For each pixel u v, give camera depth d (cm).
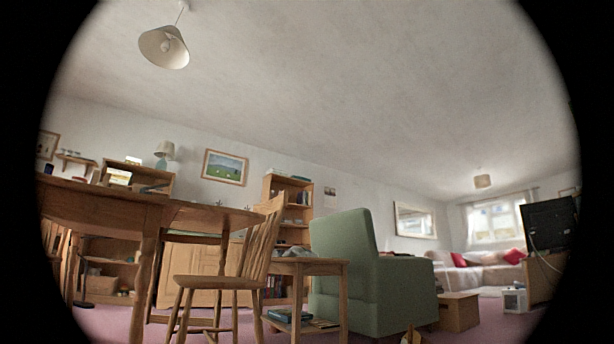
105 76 228.6
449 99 258.8
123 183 241.8
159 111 293.5
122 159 272.3
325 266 143.6
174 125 320.0
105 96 260.2
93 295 196.7
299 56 212.7
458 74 222.1
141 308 75.8
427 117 294.2
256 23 180.9
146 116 301.6
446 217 661.9
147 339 131.7
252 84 248.4
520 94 238.3
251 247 136.3
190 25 180.3
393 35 187.3
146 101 273.3
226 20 177.6
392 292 152.7
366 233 160.9
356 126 319.8
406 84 241.3
